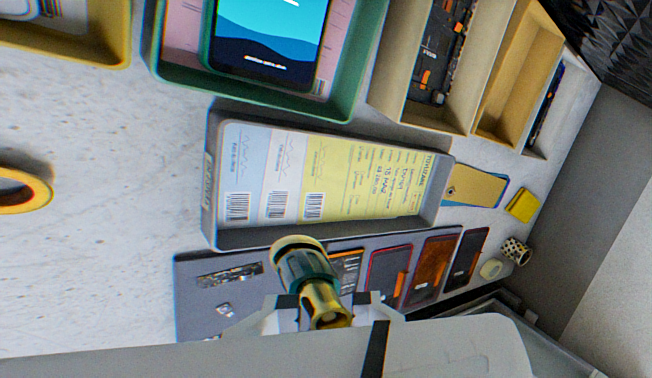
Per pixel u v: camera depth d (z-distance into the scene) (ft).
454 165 1.454
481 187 1.721
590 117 2.378
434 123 1.144
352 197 1.079
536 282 2.758
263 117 0.727
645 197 2.390
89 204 0.530
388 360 0.455
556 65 1.474
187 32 0.536
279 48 0.669
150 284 0.685
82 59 0.408
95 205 0.539
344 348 0.439
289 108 0.720
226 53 0.591
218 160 0.643
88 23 0.426
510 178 1.954
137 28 0.481
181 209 0.678
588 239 2.564
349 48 0.814
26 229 0.472
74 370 0.261
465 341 0.556
